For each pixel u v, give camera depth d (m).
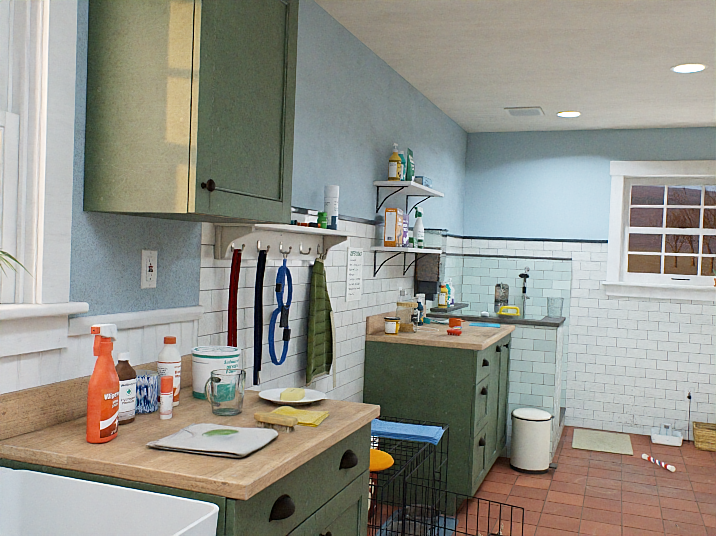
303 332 3.123
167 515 1.360
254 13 1.939
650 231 5.690
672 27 3.237
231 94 1.845
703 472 4.719
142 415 1.856
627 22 3.190
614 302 5.745
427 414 3.771
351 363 3.704
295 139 2.955
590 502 4.033
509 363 4.807
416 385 3.790
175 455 1.514
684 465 4.864
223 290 2.471
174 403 1.967
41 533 1.459
